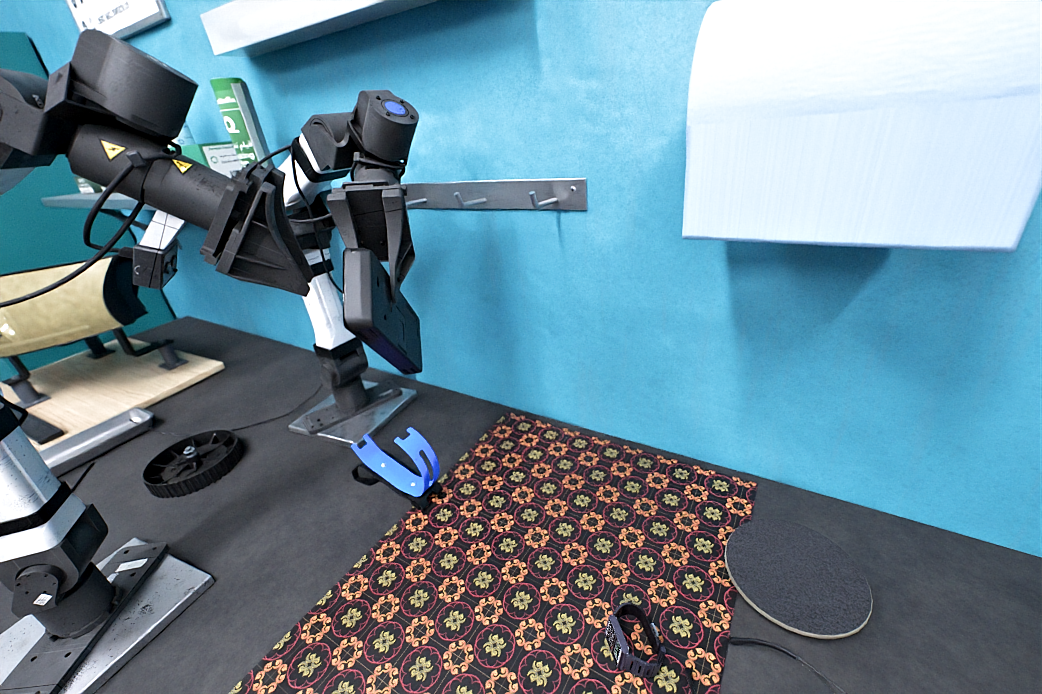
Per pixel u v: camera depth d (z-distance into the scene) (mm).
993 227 298
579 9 540
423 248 861
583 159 620
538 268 741
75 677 504
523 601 540
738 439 686
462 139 708
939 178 300
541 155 650
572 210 663
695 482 680
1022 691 420
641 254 637
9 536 469
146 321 1661
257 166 456
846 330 542
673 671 458
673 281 630
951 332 490
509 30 595
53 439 935
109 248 416
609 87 561
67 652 521
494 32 606
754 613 504
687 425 724
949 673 439
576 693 449
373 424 879
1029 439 497
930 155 298
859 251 501
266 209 413
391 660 495
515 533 631
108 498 787
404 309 571
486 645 499
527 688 458
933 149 296
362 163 540
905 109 295
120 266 974
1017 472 517
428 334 968
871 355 540
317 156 583
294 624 546
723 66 339
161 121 380
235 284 1352
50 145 363
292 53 816
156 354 1286
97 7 1057
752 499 641
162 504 759
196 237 1350
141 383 1129
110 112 368
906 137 300
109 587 567
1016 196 286
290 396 1039
